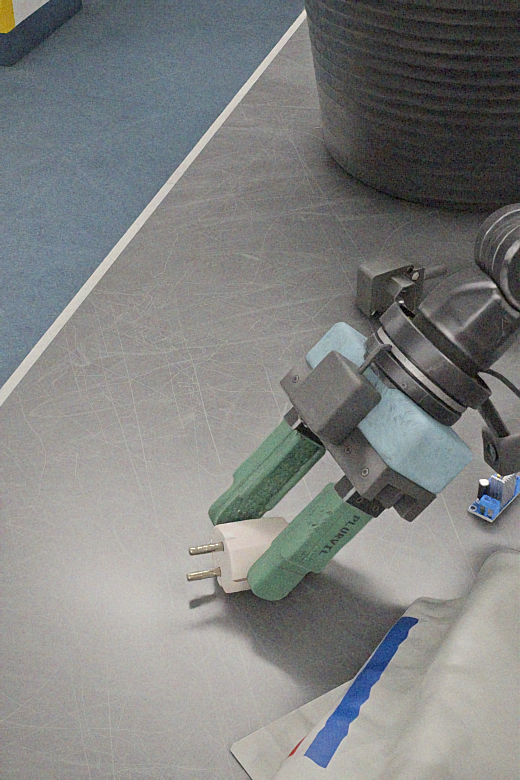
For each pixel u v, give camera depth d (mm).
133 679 620
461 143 964
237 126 1154
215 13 3826
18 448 768
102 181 2902
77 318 887
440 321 610
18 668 625
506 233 603
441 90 934
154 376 830
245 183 1060
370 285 869
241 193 1045
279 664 628
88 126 3151
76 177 2919
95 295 913
